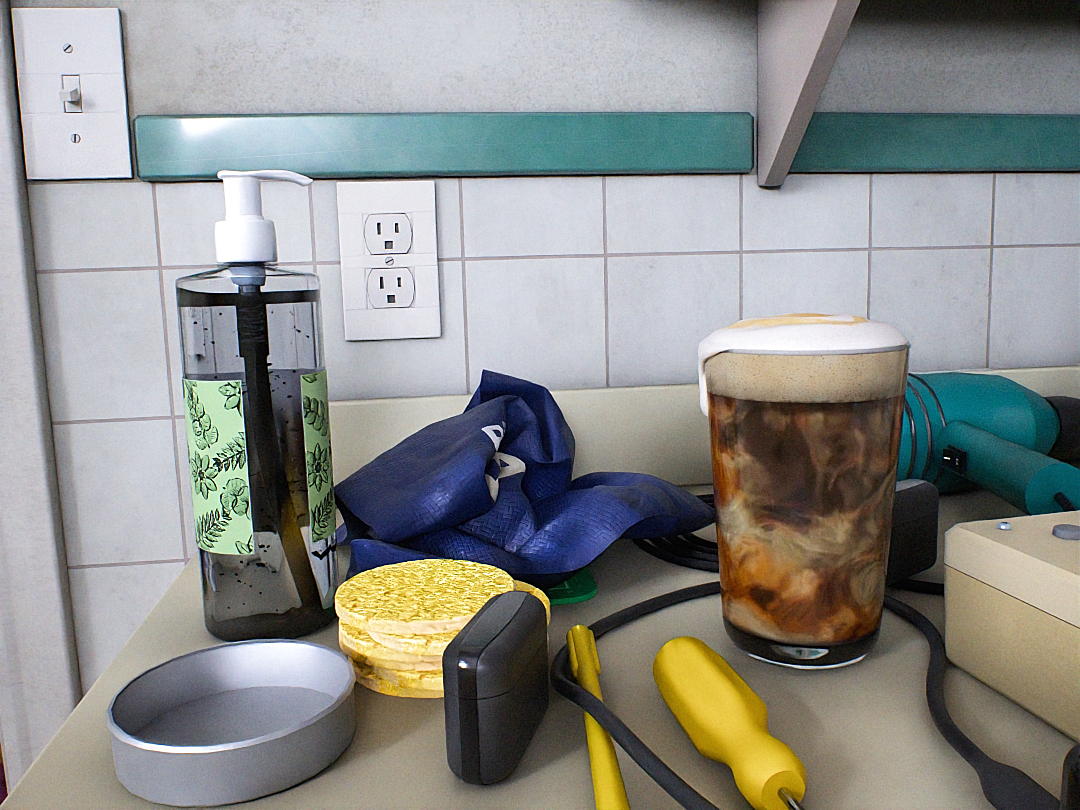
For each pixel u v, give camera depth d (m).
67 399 0.625
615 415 0.668
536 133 0.638
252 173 0.402
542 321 0.667
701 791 0.283
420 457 0.495
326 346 0.646
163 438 0.638
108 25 0.591
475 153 0.634
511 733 0.287
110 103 0.598
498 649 0.284
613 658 0.383
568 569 0.442
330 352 0.647
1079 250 0.725
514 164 0.639
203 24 0.605
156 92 0.606
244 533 0.397
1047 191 0.713
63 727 0.334
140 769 0.282
